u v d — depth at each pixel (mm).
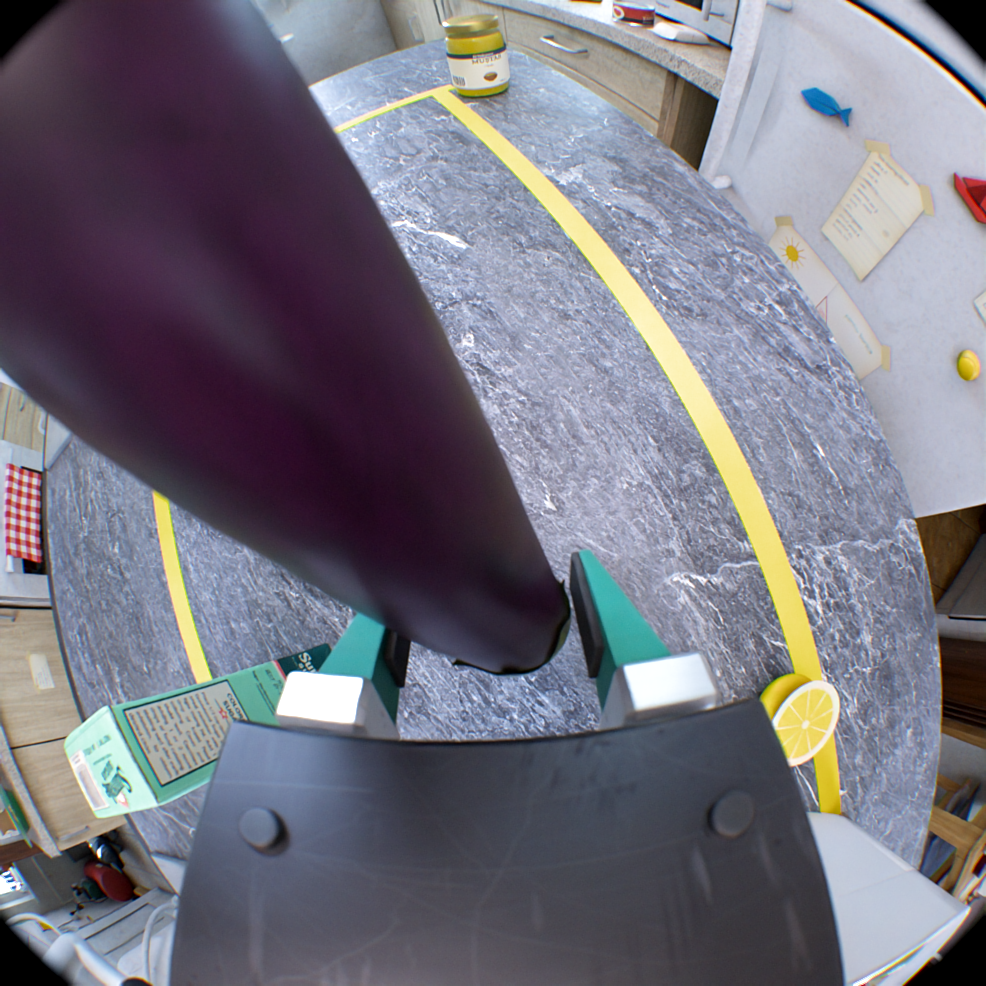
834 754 186
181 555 277
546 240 285
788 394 241
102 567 291
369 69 408
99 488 309
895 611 199
